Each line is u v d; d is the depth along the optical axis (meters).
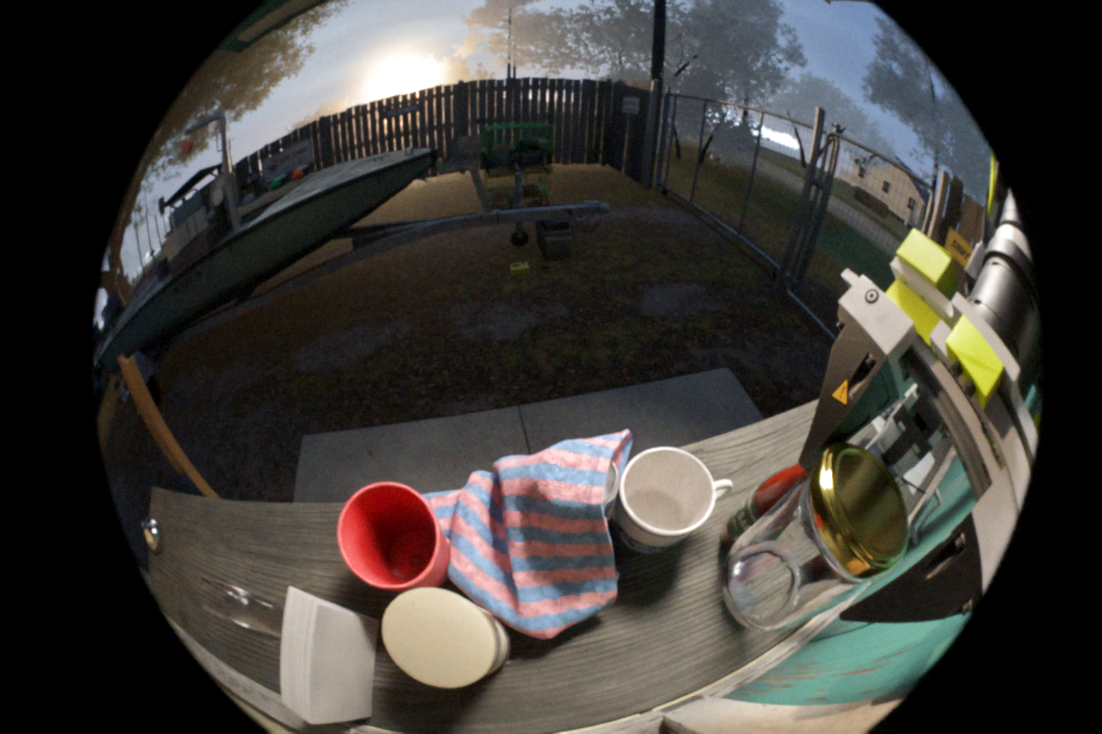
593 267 2.643
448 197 4.037
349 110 3.457
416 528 0.332
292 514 0.318
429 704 0.183
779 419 0.477
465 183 4.554
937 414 0.068
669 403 1.700
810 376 1.878
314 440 1.399
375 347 1.912
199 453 1.122
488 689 0.212
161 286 0.888
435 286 2.400
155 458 0.881
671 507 0.374
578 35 6.685
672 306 2.314
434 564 0.236
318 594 0.250
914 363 0.084
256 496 1.087
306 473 1.258
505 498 0.302
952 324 0.059
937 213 0.811
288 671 0.096
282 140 3.192
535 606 0.253
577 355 1.923
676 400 1.715
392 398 1.642
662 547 0.312
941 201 0.737
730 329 2.170
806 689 0.096
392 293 2.339
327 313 2.167
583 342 2.002
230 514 0.279
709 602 0.289
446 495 0.375
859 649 0.097
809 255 2.290
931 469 0.360
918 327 0.080
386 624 0.171
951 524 0.128
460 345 1.947
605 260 2.740
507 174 2.948
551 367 1.850
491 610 0.255
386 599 0.272
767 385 1.809
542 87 4.236
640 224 3.403
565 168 5.278
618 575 0.305
